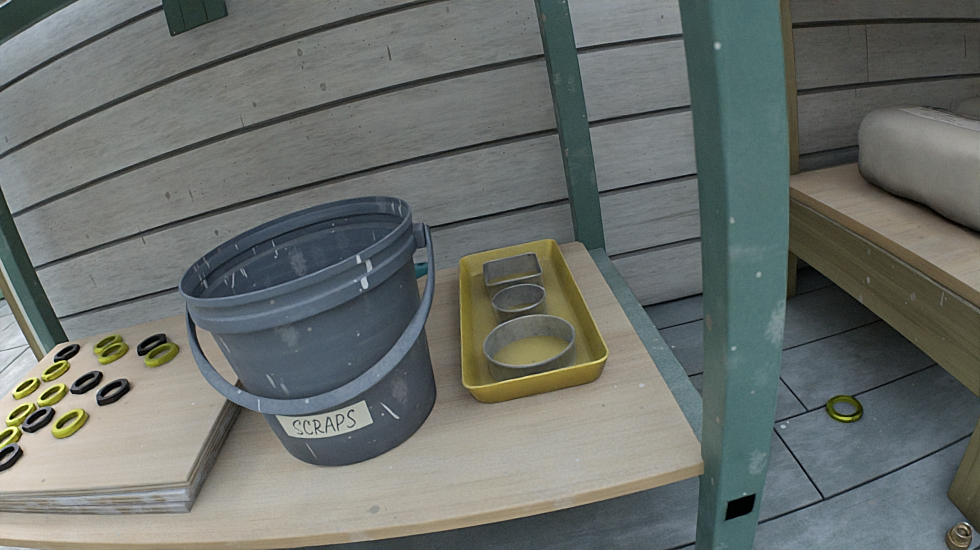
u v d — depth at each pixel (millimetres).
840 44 794
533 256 729
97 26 695
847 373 686
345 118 804
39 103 730
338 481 433
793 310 865
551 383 484
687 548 512
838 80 821
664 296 972
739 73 232
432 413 500
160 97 758
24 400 595
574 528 574
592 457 407
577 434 435
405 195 862
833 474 539
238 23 727
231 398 406
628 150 856
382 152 831
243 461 475
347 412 420
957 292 440
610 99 821
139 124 772
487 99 809
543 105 818
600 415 450
